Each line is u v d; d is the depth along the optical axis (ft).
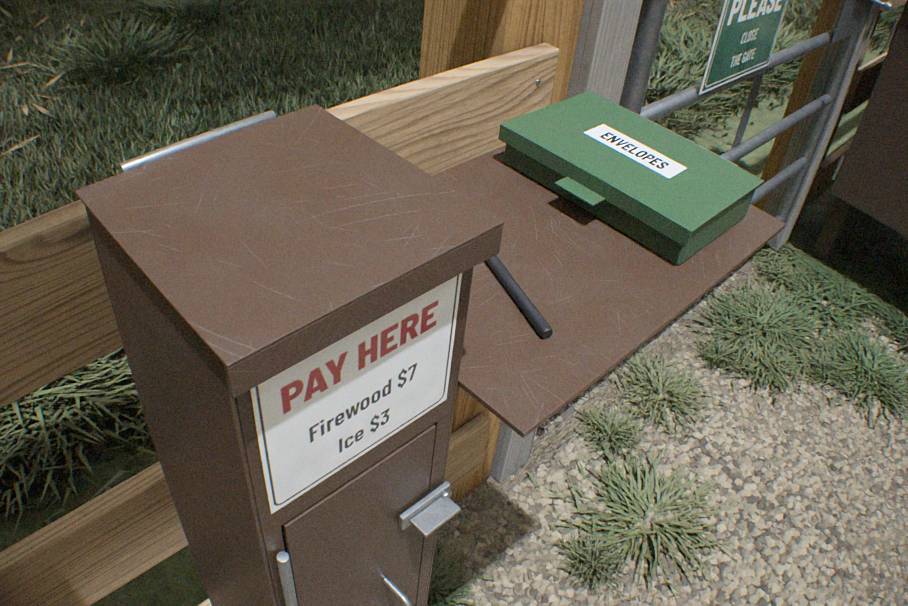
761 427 5.408
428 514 1.651
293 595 1.428
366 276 1.069
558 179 2.011
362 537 1.566
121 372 4.847
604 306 1.697
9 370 1.739
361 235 1.142
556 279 1.756
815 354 6.082
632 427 5.317
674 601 4.266
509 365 1.530
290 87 8.484
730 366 5.801
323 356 1.117
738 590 4.345
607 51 2.928
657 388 5.623
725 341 6.033
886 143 5.877
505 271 1.715
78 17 10.056
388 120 2.264
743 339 6.031
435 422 1.516
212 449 1.230
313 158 1.303
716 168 1.989
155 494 2.421
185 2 10.671
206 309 0.989
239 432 1.071
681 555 4.522
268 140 1.340
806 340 6.134
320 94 8.609
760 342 6.068
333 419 1.232
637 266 1.824
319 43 9.760
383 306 1.091
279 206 1.183
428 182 1.272
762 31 3.975
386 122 2.263
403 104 2.271
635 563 4.469
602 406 5.451
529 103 2.743
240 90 8.377
